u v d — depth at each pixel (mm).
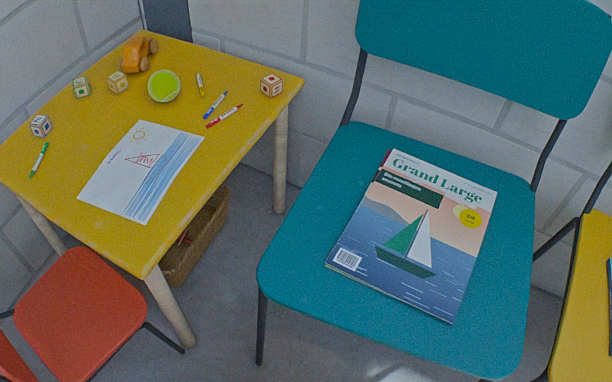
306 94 1018
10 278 953
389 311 588
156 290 712
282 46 944
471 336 567
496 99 790
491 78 662
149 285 697
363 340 1012
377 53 716
